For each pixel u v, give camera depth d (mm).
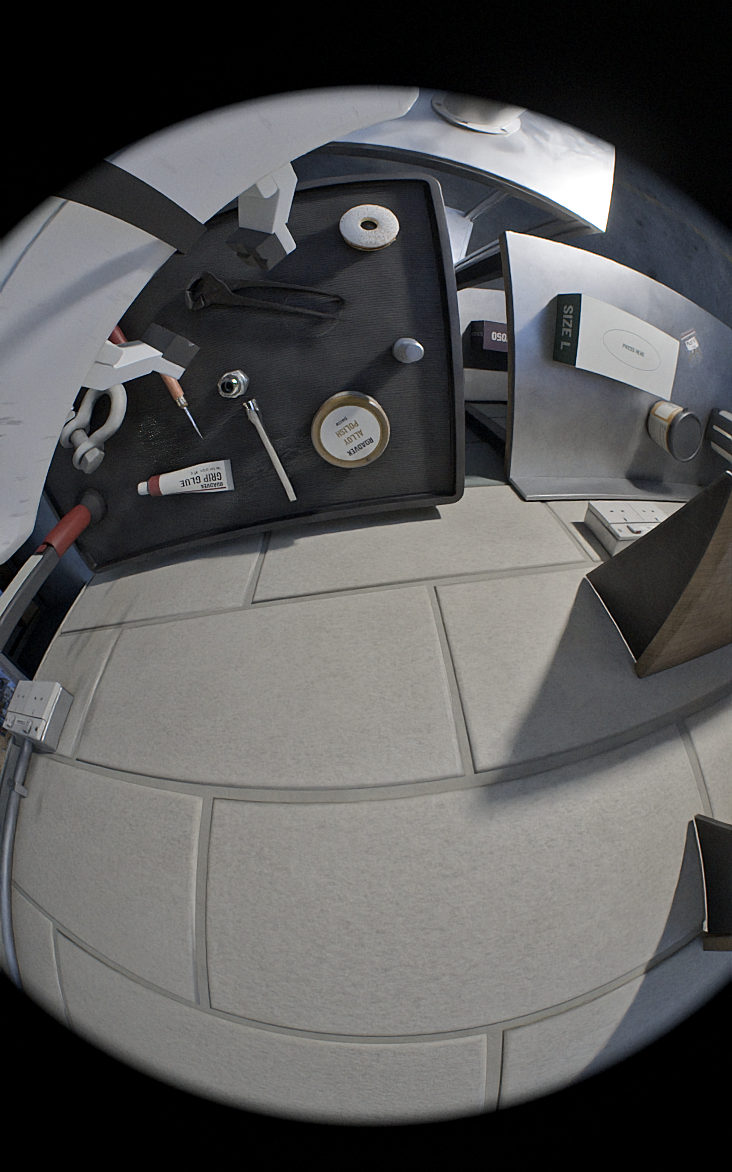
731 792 131
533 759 223
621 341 257
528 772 218
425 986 109
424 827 202
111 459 342
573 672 267
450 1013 87
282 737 267
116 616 421
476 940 132
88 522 368
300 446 377
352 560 420
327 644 332
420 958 128
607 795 184
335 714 277
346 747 255
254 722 280
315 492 427
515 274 254
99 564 475
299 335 273
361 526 472
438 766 233
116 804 218
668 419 334
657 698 225
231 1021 77
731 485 109
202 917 153
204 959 123
